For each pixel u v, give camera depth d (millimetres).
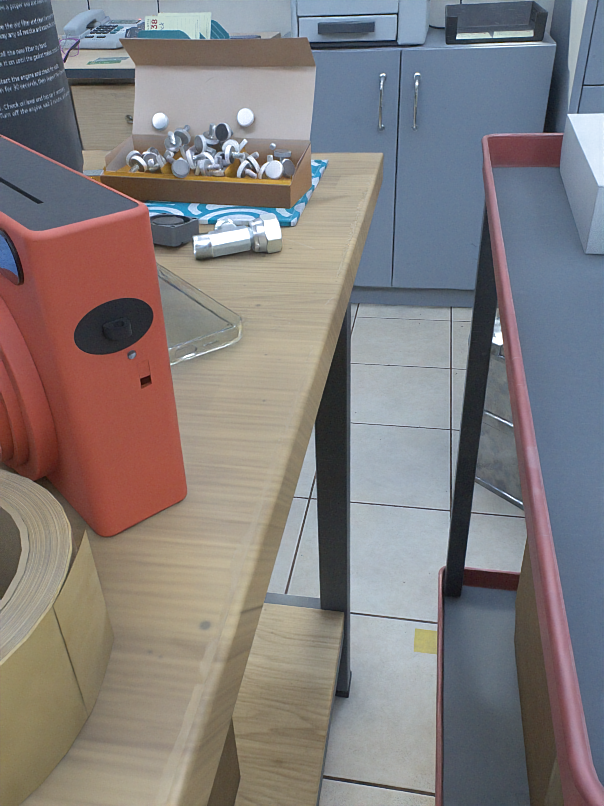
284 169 587
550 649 229
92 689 208
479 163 2014
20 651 171
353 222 559
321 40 1944
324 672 941
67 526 205
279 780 825
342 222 560
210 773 213
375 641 1223
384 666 1181
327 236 535
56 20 2478
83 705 203
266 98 615
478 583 1068
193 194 598
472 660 959
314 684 927
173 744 199
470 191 2060
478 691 921
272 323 416
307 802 803
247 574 251
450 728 880
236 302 443
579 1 1769
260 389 355
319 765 838
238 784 818
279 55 595
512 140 725
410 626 1247
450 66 1896
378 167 692
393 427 1754
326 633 994
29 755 184
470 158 2011
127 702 211
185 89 635
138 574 253
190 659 222
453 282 2218
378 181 692
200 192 595
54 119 454
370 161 708
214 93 628
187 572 253
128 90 1872
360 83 1956
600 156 567
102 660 216
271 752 853
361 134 2027
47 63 442
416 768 1037
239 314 428
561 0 2052
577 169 601
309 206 597
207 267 493
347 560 975
